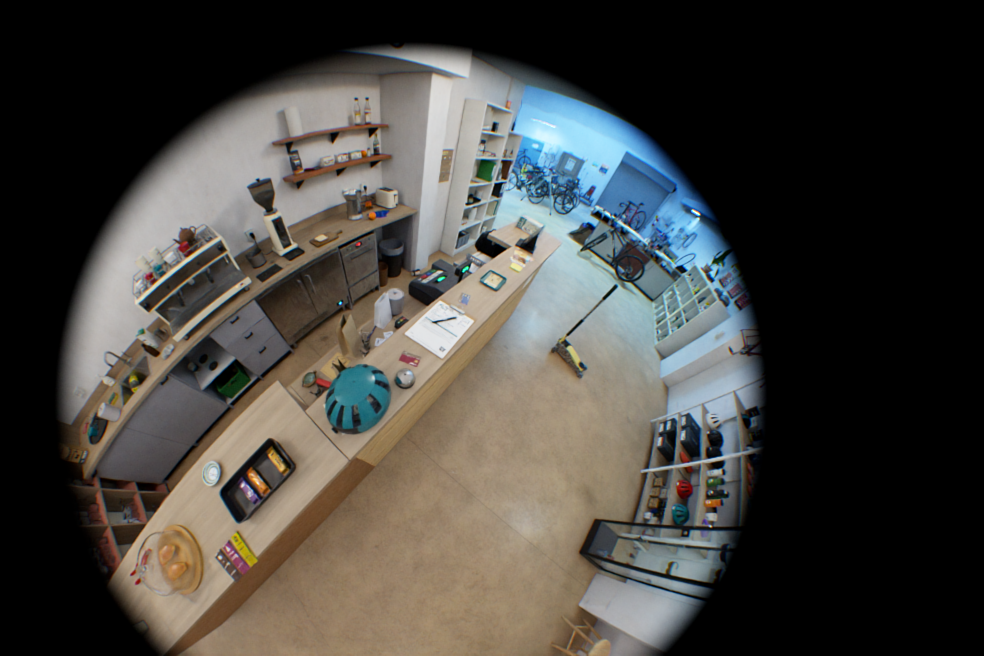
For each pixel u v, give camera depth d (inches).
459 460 72.90
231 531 21.83
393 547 60.93
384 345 34.09
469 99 43.19
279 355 77.78
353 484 58.78
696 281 80.99
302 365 83.36
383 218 70.33
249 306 54.04
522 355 92.30
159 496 52.99
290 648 43.69
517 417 80.37
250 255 54.21
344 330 39.29
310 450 27.09
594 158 189.19
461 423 78.10
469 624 51.52
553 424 80.18
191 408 55.53
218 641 39.35
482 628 50.87
